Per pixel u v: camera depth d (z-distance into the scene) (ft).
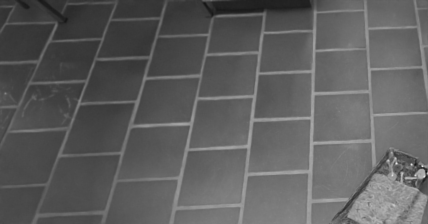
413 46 3.550
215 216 2.791
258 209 2.816
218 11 3.760
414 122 3.166
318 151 3.039
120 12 3.752
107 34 3.620
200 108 3.229
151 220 2.777
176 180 2.923
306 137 3.099
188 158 3.011
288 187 2.896
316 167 2.973
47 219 2.780
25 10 3.766
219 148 3.059
